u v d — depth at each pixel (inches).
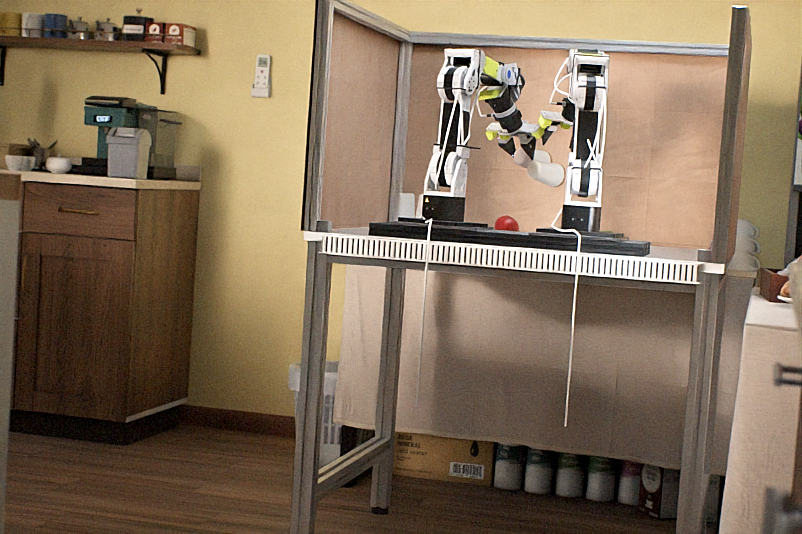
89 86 210.31
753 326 97.87
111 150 186.28
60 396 189.67
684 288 123.18
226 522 153.12
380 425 160.79
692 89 152.69
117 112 192.25
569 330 165.54
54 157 196.88
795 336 97.18
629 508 173.40
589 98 128.28
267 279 204.75
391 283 159.78
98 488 164.91
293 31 201.89
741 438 98.31
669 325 162.61
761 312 108.54
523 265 124.99
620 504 175.29
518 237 126.65
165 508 157.52
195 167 205.18
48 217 188.79
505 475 178.79
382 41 152.70
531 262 124.92
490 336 167.96
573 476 176.68
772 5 185.19
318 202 130.89
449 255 126.73
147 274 190.76
